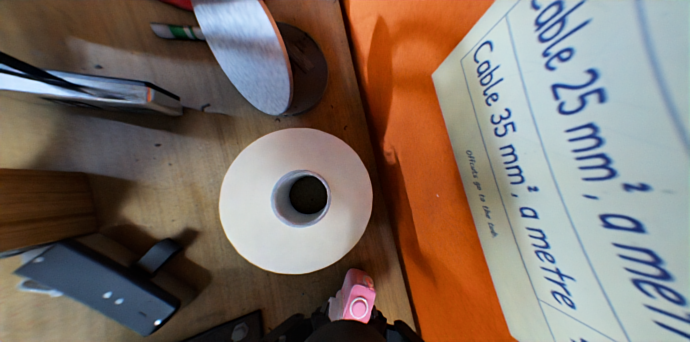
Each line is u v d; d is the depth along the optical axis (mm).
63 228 216
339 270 270
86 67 247
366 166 286
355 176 214
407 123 186
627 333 74
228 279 250
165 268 243
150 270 224
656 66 55
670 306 64
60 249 209
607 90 62
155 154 249
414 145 182
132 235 241
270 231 198
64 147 239
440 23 119
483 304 139
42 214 207
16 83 209
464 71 105
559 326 92
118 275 212
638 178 61
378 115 267
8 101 238
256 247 195
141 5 259
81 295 208
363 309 213
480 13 94
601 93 63
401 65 174
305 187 271
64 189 222
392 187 277
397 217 285
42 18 247
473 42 97
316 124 279
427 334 275
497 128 94
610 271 72
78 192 230
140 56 255
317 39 288
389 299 277
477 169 111
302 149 208
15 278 229
